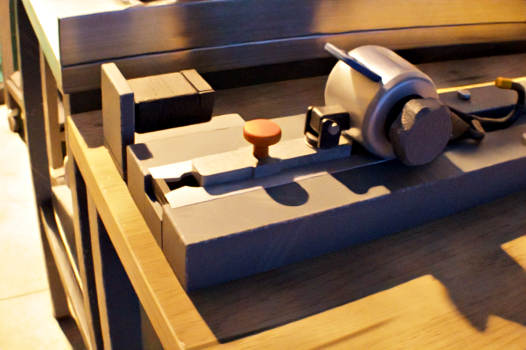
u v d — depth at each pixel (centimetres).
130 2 70.7
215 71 68.9
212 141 47.8
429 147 44.5
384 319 39.2
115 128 48.5
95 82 59.5
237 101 62.6
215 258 39.2
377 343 37.4
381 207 44.4
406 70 44.2
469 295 41.6
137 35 59.1
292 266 42.9
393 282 42.3
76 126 55.9
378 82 44.0
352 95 45.3
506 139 53.0
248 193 42.6
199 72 64.7
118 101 46.1
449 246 46.1
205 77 68.7
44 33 64.3
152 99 48.1
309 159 45.8
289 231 41.1
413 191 45.3
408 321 39.2
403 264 44.0
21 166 193.9
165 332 38.4
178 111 49.5
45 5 71.8
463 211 50.2
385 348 37.1
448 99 58.6
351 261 43.8
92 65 58.4
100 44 57.7
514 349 37.4
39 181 120.4
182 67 63.4
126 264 44.8
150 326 97.6
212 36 63.1
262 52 67.1
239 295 40.0
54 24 66.4
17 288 148.7
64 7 71.4
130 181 47.1
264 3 63.9
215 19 62.3
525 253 46.1
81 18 55.3
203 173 42.2
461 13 78.2
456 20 78.4
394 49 75.9
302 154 45.4
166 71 62.8
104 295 63.8
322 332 37.9
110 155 51.9
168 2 59.4
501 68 78.8
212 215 40.2
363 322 38.9
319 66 75.4
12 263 156.0
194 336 36.7
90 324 80.2
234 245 39.4
